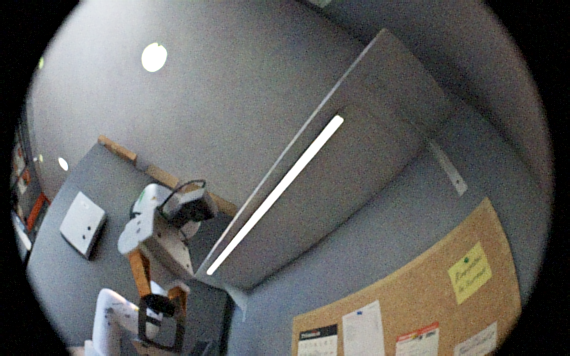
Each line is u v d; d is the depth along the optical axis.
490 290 0.142
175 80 1.109
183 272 0.254
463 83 0.258
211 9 0.821
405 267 0.348
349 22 0.623
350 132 0.442
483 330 0.103
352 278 0.479
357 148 0.465
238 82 1.134
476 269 0.195
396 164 0.483
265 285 0.861
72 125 1.231
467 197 0.284
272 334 0.625
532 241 0.088
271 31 0.932
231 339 0.867
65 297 0.375
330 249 0.616
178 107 1.231
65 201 0.693
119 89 1.097
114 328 0.241
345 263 0.530
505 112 0.143
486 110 0.229
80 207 0.723
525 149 0.119
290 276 0.732
